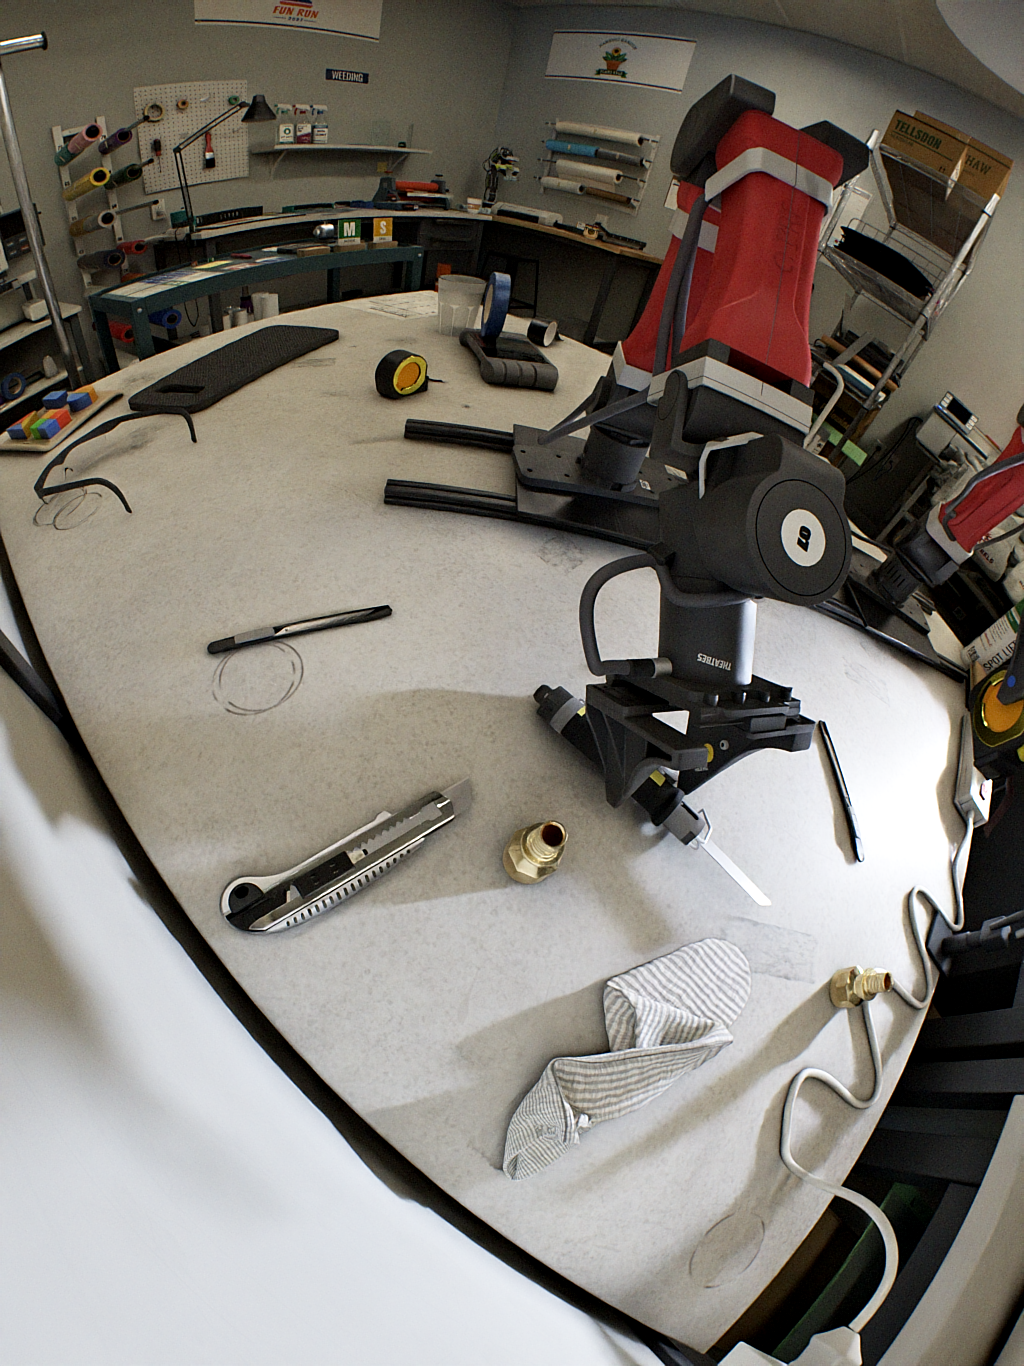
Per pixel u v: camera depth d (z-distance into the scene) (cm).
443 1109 26.5
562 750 36.6
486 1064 27.8
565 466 46.0
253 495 44.6
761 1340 28.0
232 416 51.6
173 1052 16.1
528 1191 24.6
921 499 161.2
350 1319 8.6
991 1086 20.1
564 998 29.9
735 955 31.3
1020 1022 22.6
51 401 49.7
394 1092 26.6
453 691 37.4
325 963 29.3
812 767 39.2
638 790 33.5
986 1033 26.2
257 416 51.7
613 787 33.2
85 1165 6.9
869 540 52.8
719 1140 26.3
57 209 76.5
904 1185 26.1
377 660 37.8
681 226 17.3
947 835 39.1
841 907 34.2
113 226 101.9
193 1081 15.6
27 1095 7.0
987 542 35.8
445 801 33.0
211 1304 5.9
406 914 31.0
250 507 43.8
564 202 173.4
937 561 38.0
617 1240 23.1
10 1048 7.7
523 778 35.4
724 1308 19.9
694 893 33.4
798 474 13.9
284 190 136.9
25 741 23.3
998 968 32.7
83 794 30.1
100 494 44.1
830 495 14.0
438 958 30.1
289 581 40.2
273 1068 25.7
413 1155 25.1
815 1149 25.7
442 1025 28.6
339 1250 12.3
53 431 48.1
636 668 25.2
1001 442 105.3
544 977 30.3
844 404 128.0
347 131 113.4
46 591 37.9
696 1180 25.0
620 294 214.5
